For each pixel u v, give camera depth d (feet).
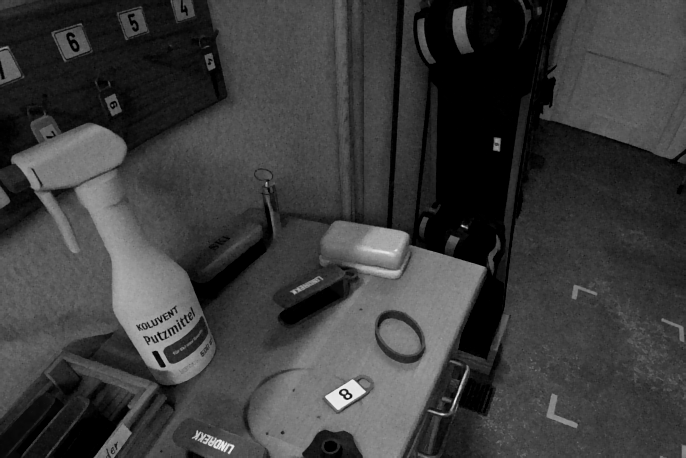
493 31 2.447
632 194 8.452
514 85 2.726
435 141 3.301
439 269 1.916
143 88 1.215
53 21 0.895
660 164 9.665
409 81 3.275
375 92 2.826
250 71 1.677
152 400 1.317
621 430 5.042
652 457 4.888
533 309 5.986
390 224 4.286
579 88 9.390
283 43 1.777
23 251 1.128
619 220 7.726
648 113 9.271
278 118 2.003
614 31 8.147
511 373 5.317
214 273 1.649
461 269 1.931
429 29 2.417
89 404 1.247
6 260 1.090
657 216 8.056
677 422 5.204
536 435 4.886
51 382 1.324
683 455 4.946
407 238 1.815
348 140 2.199
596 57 8.700
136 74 1.170
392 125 3.324
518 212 3.989
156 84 1.251
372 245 1.753
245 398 1.473
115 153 0.868
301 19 1.807
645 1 7.505
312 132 2.341
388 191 3.903
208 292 1.687
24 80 0.898
